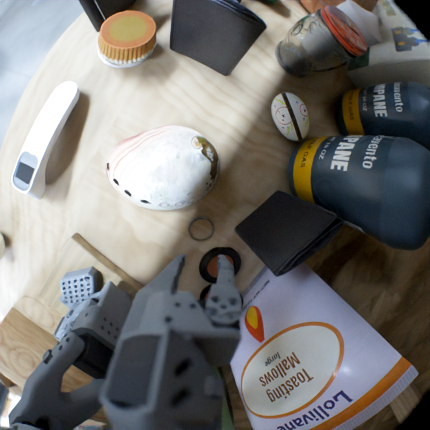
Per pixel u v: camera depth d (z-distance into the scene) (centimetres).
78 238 20.3
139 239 22.2
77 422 5.9
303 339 12.3
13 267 21.1
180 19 9.8
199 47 13.5
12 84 74.2
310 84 18.2
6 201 18.0
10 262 20.8
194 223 22.4
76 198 19.7
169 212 21.6
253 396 12.3
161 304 9.3
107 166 19.0
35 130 13.6
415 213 5.3
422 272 11.5
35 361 18.1
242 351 17.7
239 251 24.4
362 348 7.4
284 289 18.6
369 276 23.5
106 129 17.9
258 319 19.0
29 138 13.5
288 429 6.8
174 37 13.0
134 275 23.7
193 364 6.3
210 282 24.7
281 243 15.0
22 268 21.4
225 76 17.4
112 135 18.2
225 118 19.0
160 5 12.7
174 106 18.1
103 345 11.8
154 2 12.4
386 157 7.3
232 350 8.1
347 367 7.3
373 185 8.7
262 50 16.3
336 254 34.2
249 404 12.2
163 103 17.8
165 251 23.1
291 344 13.0
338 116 18.5
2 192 17.5
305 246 12.9
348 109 16.1
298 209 16.8
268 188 22.2
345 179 11.6
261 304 20.2
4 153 15.9
